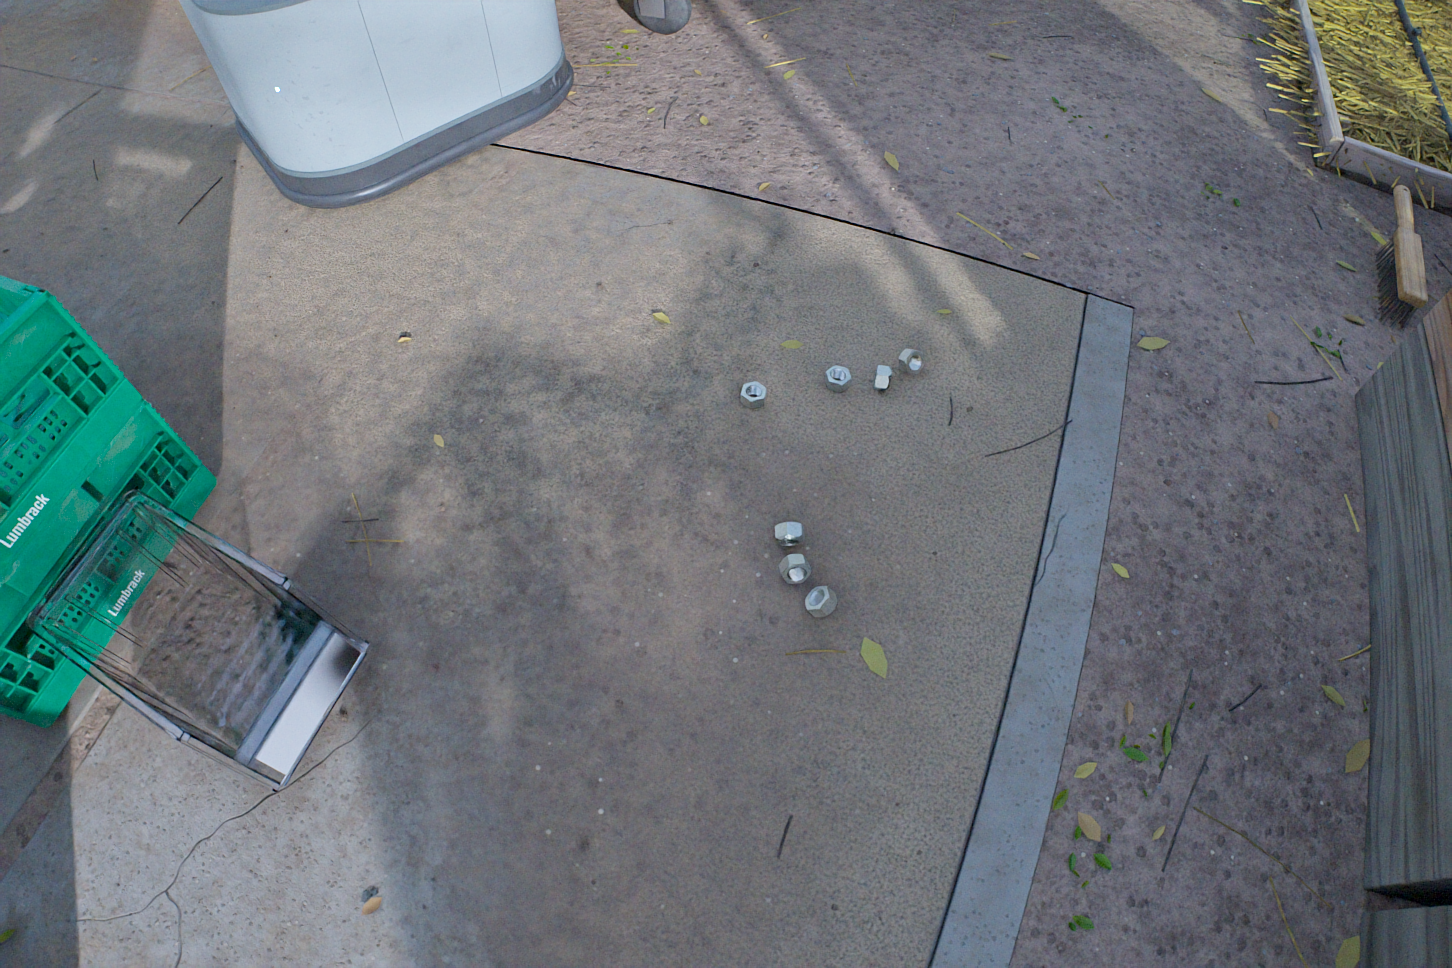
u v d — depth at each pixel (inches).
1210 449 31.97
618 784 24.76
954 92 45.38
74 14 54.33
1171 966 21.71
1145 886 23.08
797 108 43.79
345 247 37.54
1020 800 24.57
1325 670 26.79
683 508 30.00
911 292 36.14
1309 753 25.17
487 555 28.89
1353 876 22.86
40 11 54.79
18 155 43.47
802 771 25.15
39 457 21.83
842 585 28.56
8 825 22.77
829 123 43.05
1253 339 35.50
